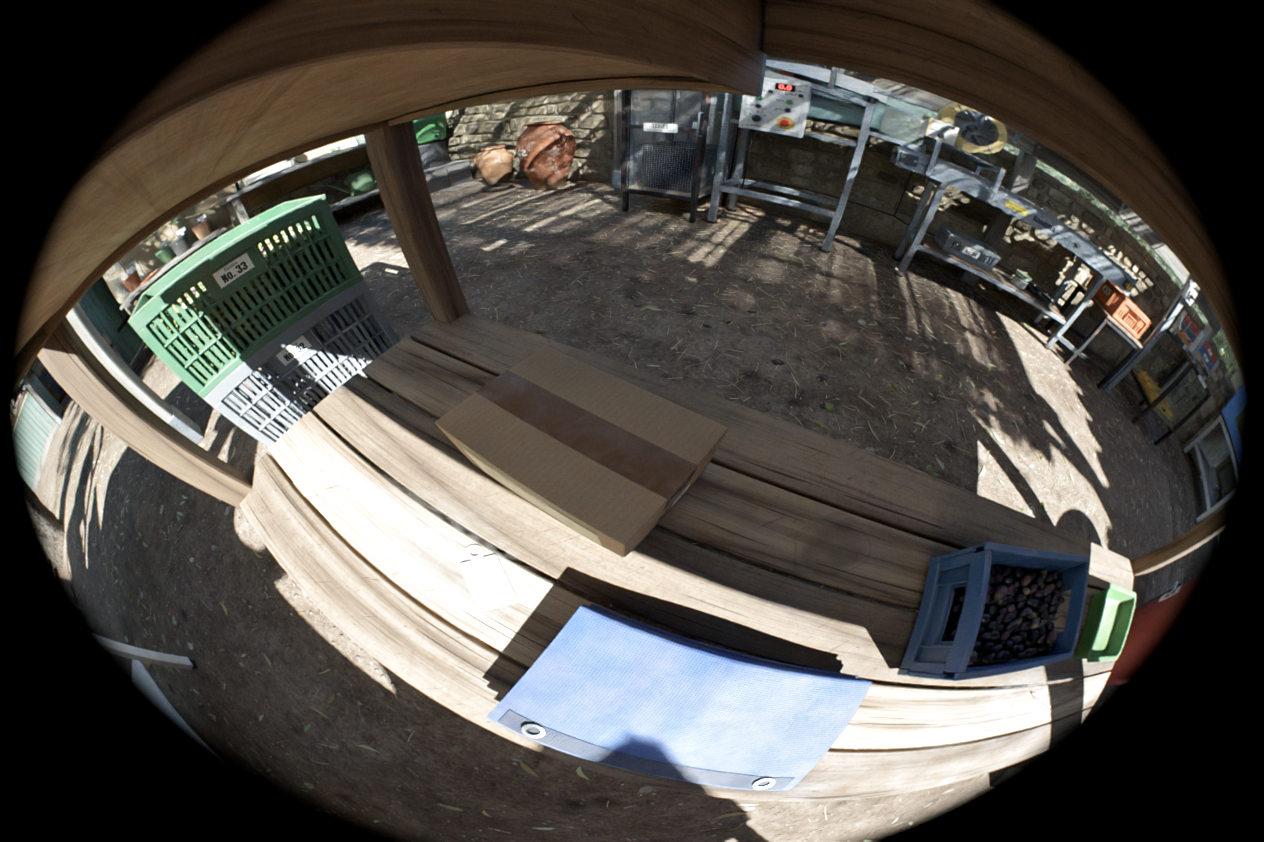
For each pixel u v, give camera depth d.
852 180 1.132
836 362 0.949
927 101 0.759
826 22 0.081
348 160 1.882
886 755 0.126
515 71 0.130
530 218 1.708
